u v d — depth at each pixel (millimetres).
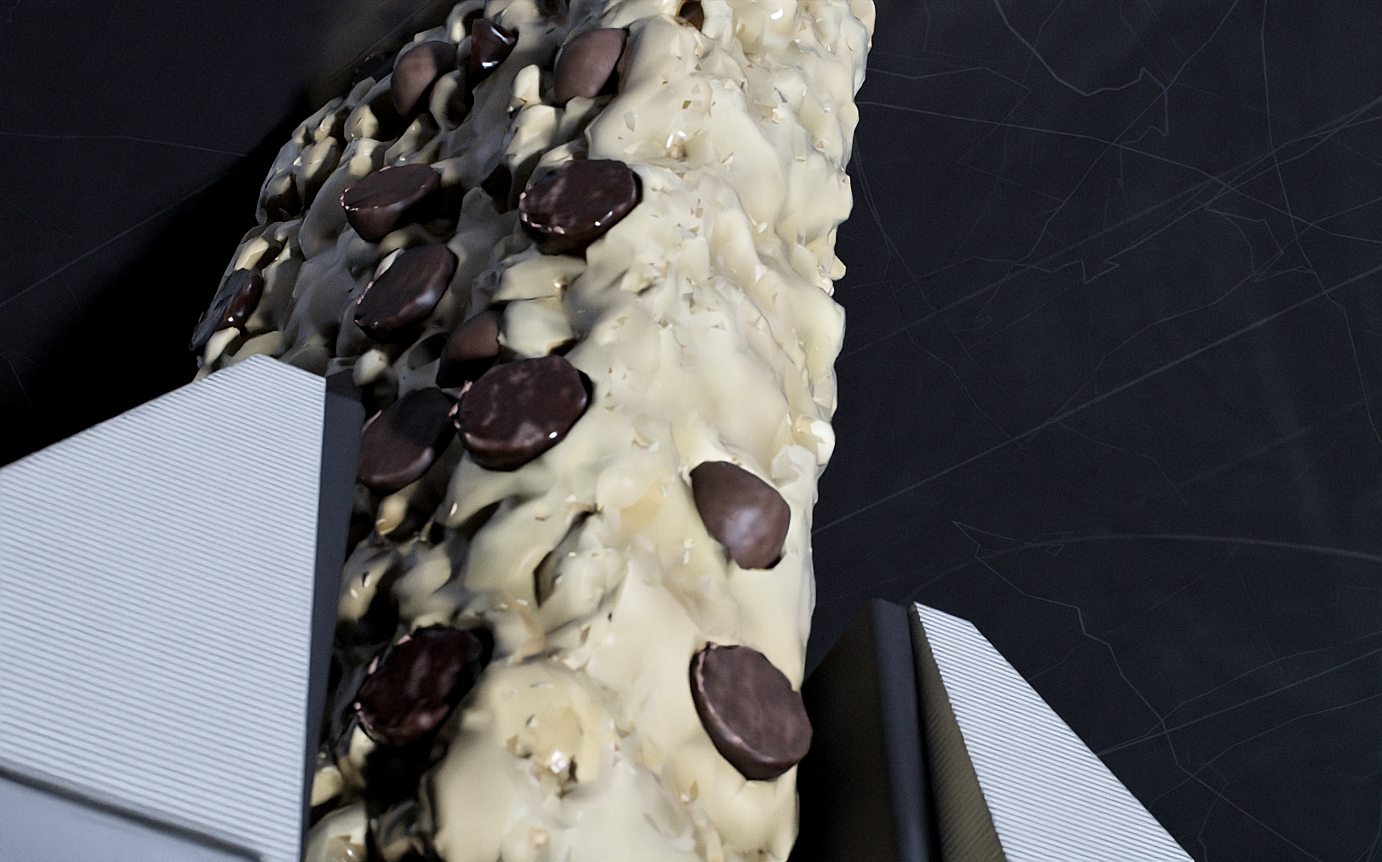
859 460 164
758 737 87
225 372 85
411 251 113
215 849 61
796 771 92
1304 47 136
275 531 77
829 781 94
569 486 91
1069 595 172
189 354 164
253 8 142
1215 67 137
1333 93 138
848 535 170
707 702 86
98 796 61
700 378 97
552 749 81
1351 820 188
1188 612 172
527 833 77
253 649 71
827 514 168
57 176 153
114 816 60
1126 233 147
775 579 95
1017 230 148
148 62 145
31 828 54
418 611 89
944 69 140
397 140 129
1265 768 184
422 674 85
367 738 86
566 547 88
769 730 87
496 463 92
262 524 77
